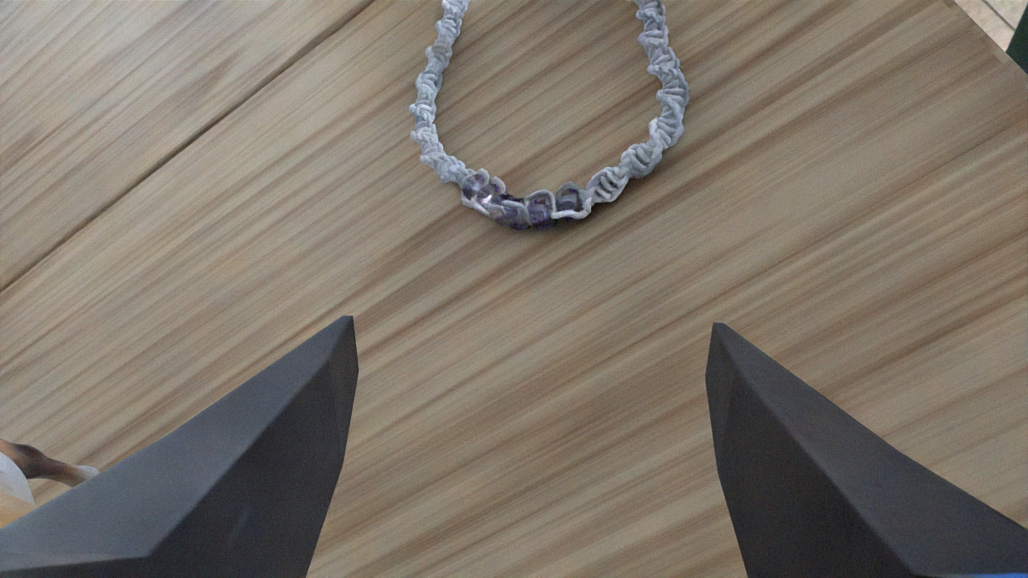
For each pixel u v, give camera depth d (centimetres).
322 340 11.6
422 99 27.6
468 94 27.5
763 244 19.9
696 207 21.2
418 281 25.2
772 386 10.5
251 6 37.5
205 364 28.9
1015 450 15.5
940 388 16.6
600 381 20.6
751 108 21.6
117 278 34.1
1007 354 16.2
